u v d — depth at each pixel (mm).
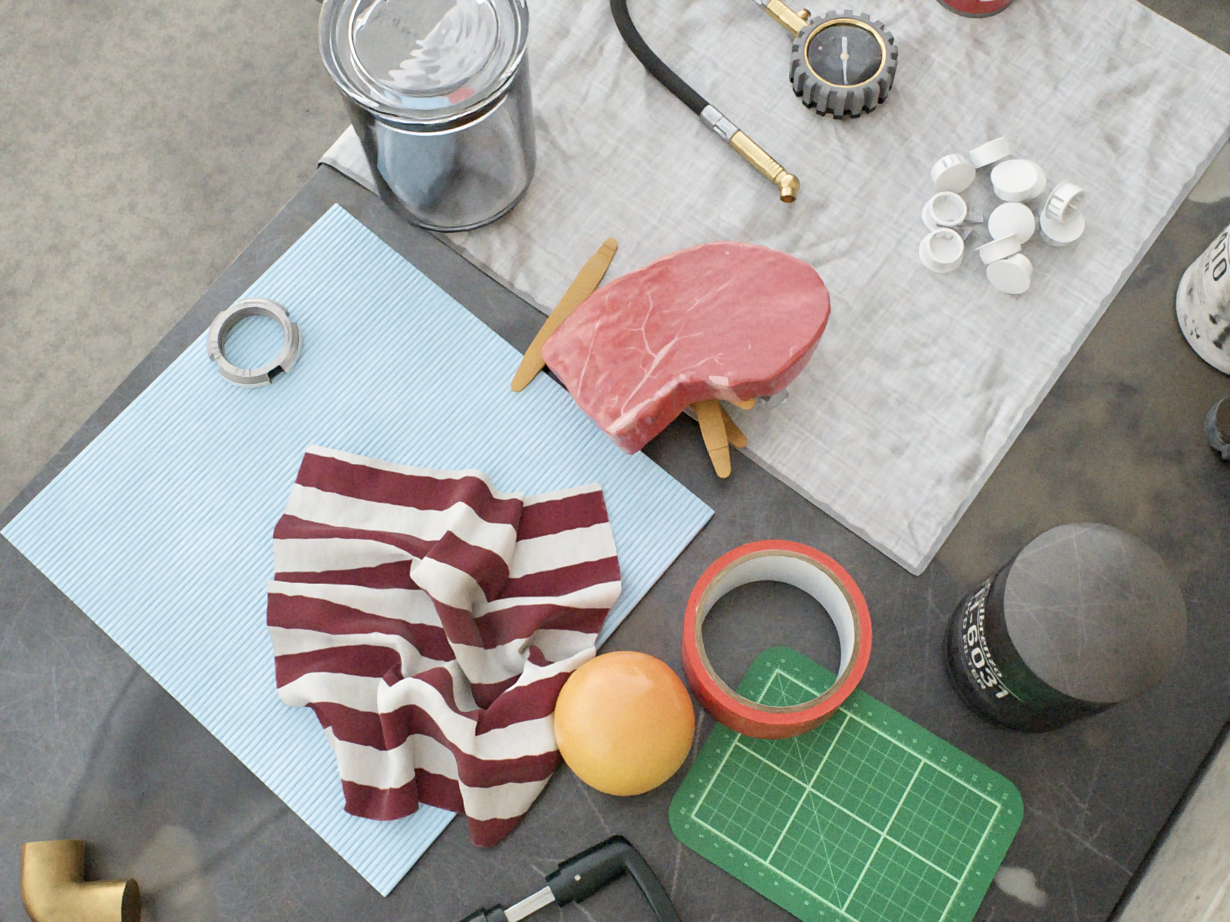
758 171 938
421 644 828
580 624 833
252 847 801
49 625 841
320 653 829
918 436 878
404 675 812
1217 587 849
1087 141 945
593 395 840
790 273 836
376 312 900
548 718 785
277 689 817
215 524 856
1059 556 707
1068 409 885
